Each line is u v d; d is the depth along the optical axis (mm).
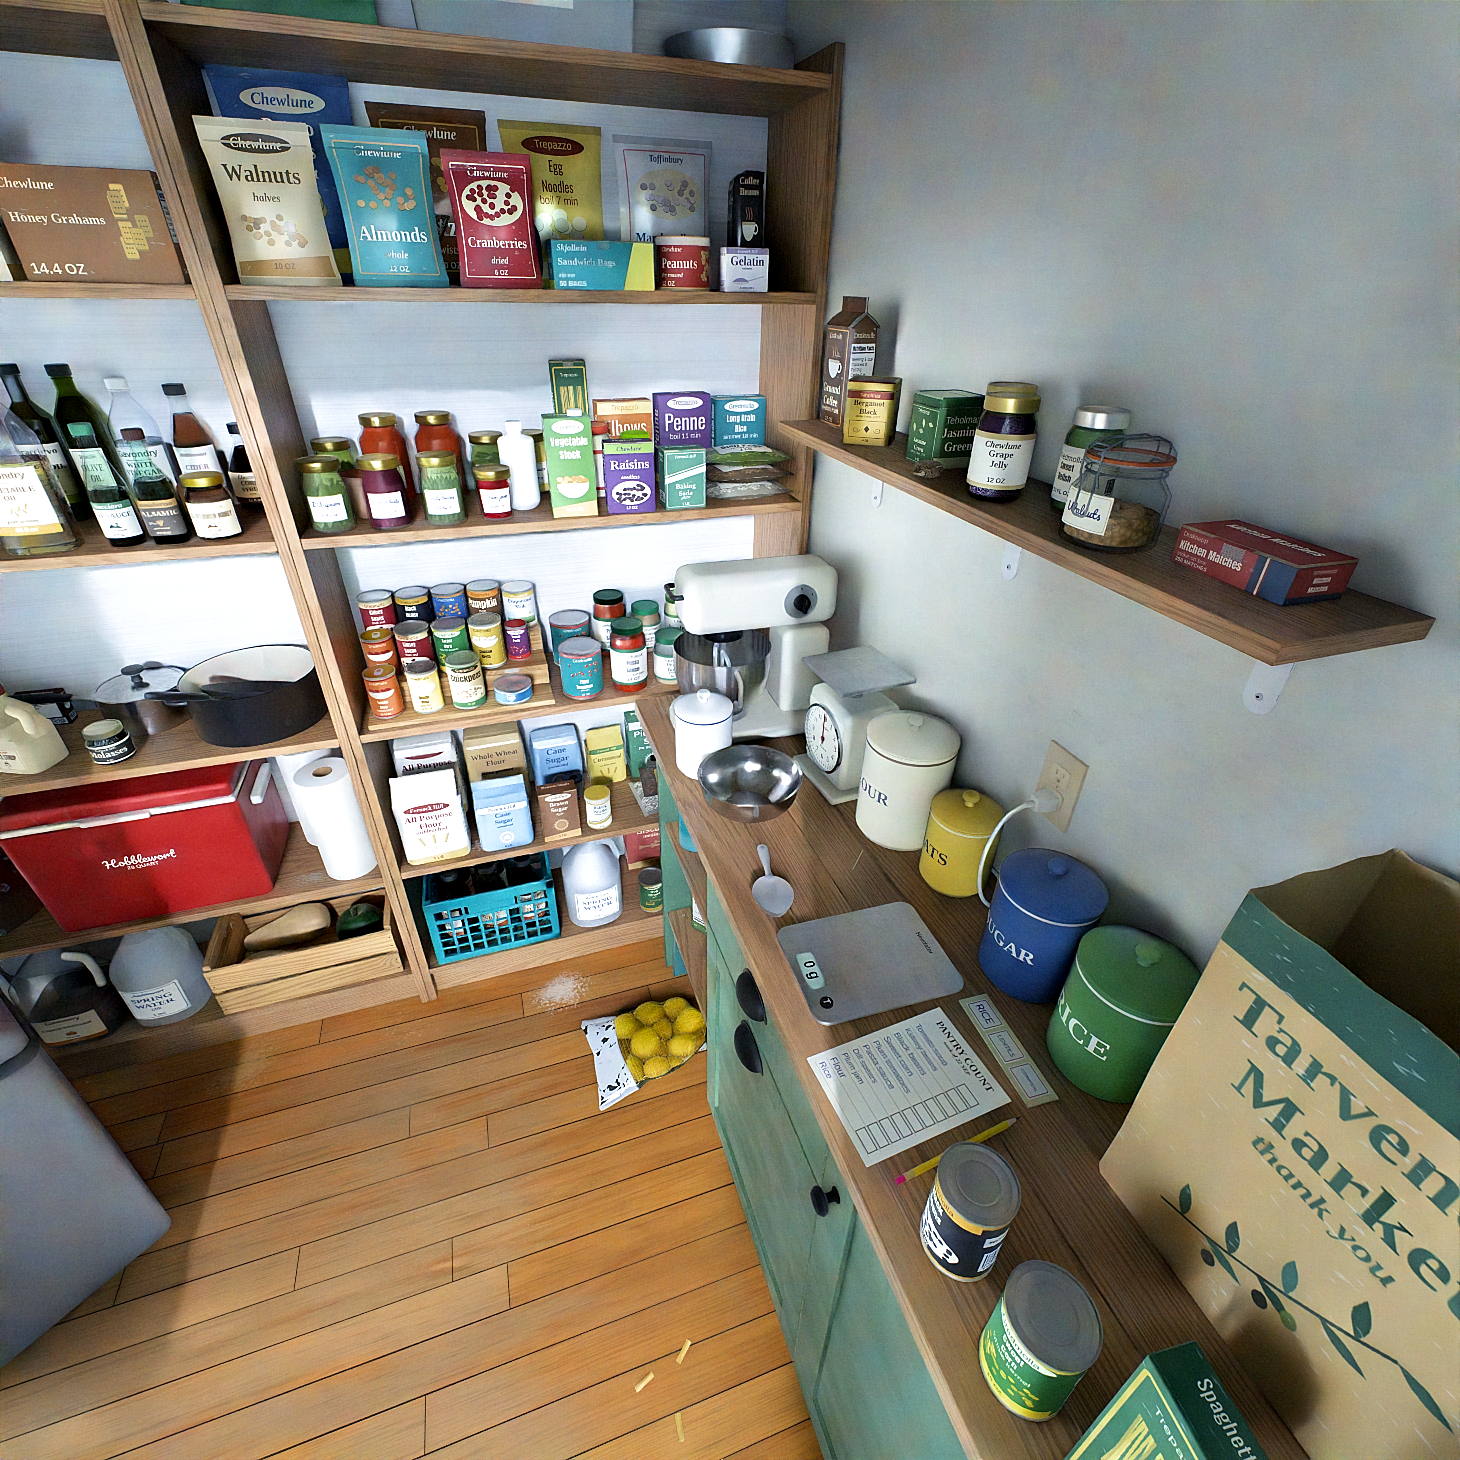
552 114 1382
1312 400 650
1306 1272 580
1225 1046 617
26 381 1337
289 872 1780
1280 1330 610
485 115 1353
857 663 1314
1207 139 701
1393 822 641
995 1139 825
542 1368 1351
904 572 1327
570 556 1821
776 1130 1186
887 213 1206
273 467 1272
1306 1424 602
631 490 1505
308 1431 1275
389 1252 1506
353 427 1535
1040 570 1000
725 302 1370
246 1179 1623
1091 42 802
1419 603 598
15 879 1600
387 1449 1257
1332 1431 581
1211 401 737
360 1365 1351
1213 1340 672
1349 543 640
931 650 1284
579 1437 1273
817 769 1414
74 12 953
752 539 1955
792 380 1575
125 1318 1407
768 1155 1264
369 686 1568
